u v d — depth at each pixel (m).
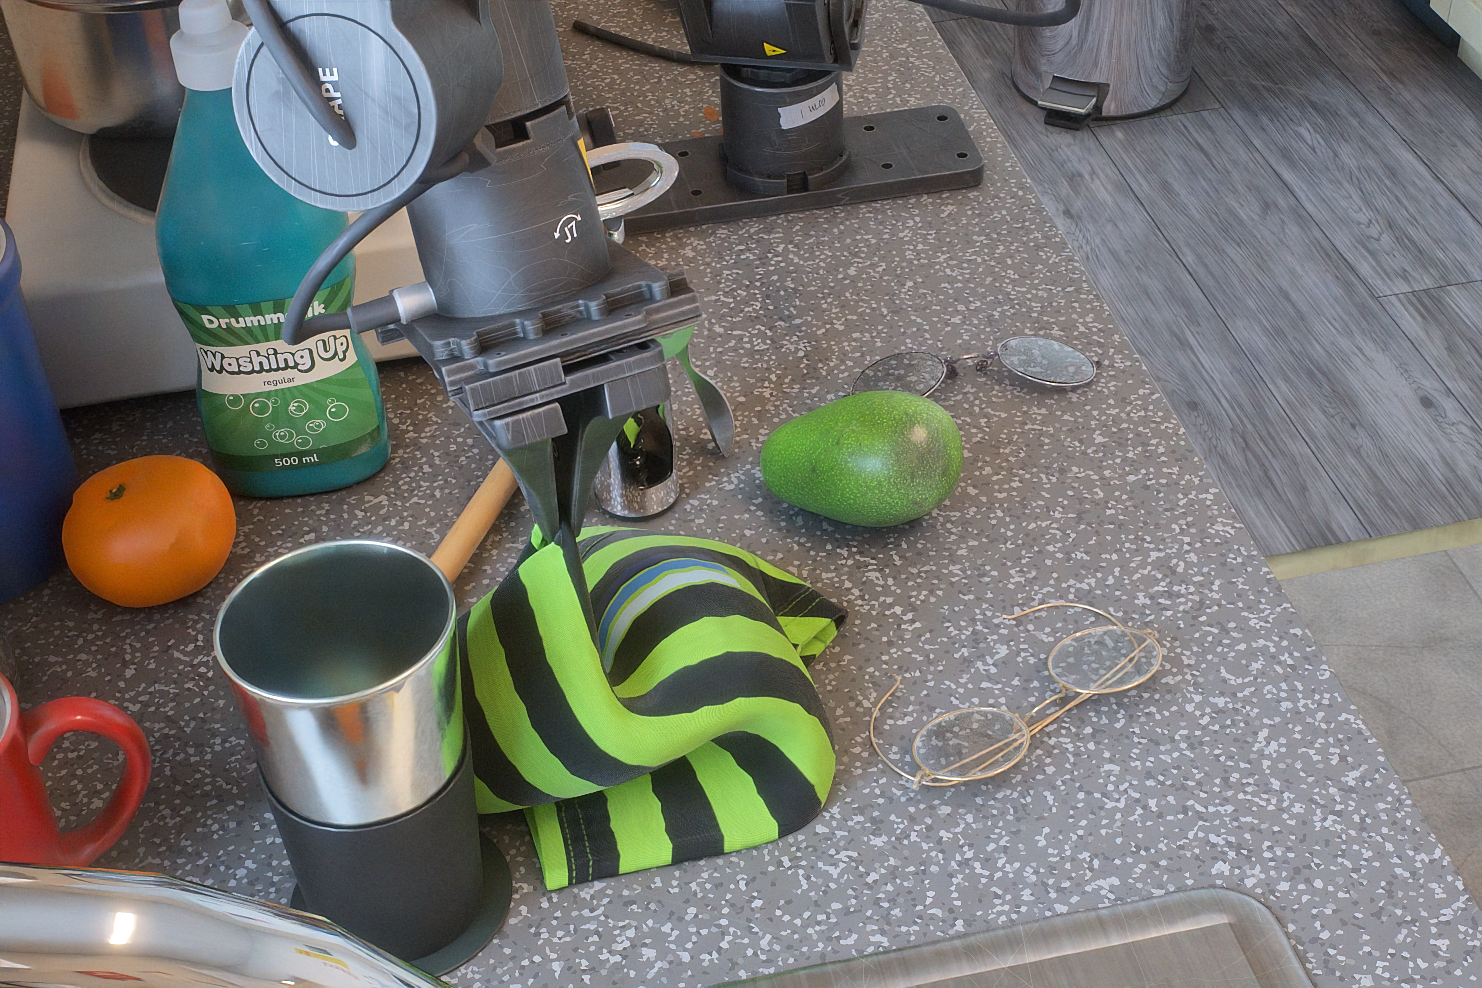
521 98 0.625
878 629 0.857
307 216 0.859
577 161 0.645
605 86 1.215
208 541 0.871
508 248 0.636
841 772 0.798
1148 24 2.871
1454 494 2.308
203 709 0.841
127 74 0.995
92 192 1.003
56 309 0.949
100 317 0.956
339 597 0.715
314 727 0.654
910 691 0.829
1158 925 0.731
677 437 0.960
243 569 0.905
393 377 1.007
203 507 0.873
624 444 0.889
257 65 0.559
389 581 0.710
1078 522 0.902
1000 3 3.241
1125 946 0.726
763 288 1.049
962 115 1.169
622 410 0.639
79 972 0.303
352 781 0.673
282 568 0.700
